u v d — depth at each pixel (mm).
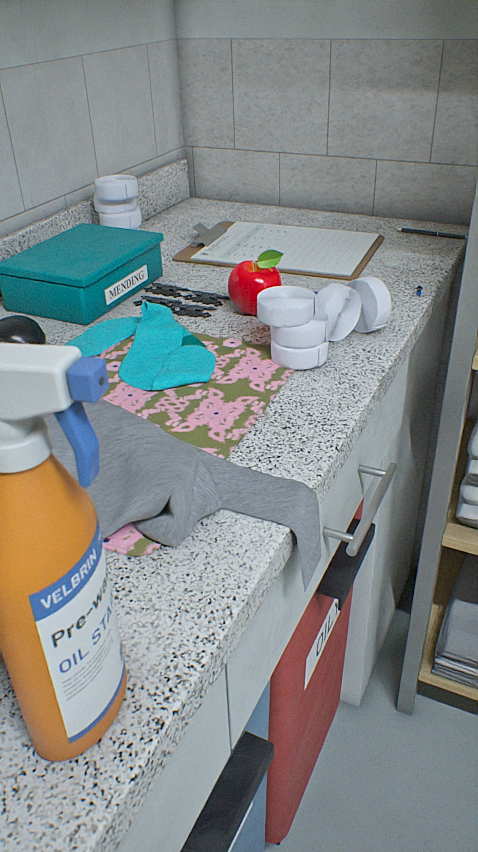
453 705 1468
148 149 1365
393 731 1422
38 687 388
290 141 1375
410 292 1033
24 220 1102
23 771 427
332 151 1349
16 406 318
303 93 1317
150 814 490
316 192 1405
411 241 1224
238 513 624
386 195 1347
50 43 1071
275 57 1306
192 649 500
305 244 1207
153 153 1383
